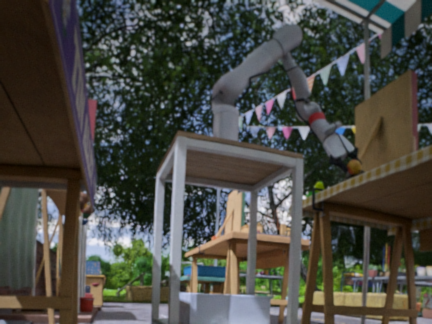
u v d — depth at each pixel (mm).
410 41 7030
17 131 928
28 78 674
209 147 1010
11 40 557
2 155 1105
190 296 1094
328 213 1652
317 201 1579
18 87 705
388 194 1435
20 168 1208
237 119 1189
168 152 1110
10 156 1118
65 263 1245
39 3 480
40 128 918
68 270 1247
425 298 16749
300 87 1374
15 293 4545
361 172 1427
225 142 1023
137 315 3577
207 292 5776
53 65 634
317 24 5900
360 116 1793
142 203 8659
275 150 1079
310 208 1803
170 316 1020
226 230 3999
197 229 9483
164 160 1183
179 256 1013
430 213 1667
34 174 1226
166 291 8002
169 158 1096
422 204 1529
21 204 2862
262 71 1212
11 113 821
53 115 846
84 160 781
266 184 1336
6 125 886
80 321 2533
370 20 1986
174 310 1023
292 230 1138
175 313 1024
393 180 1253
